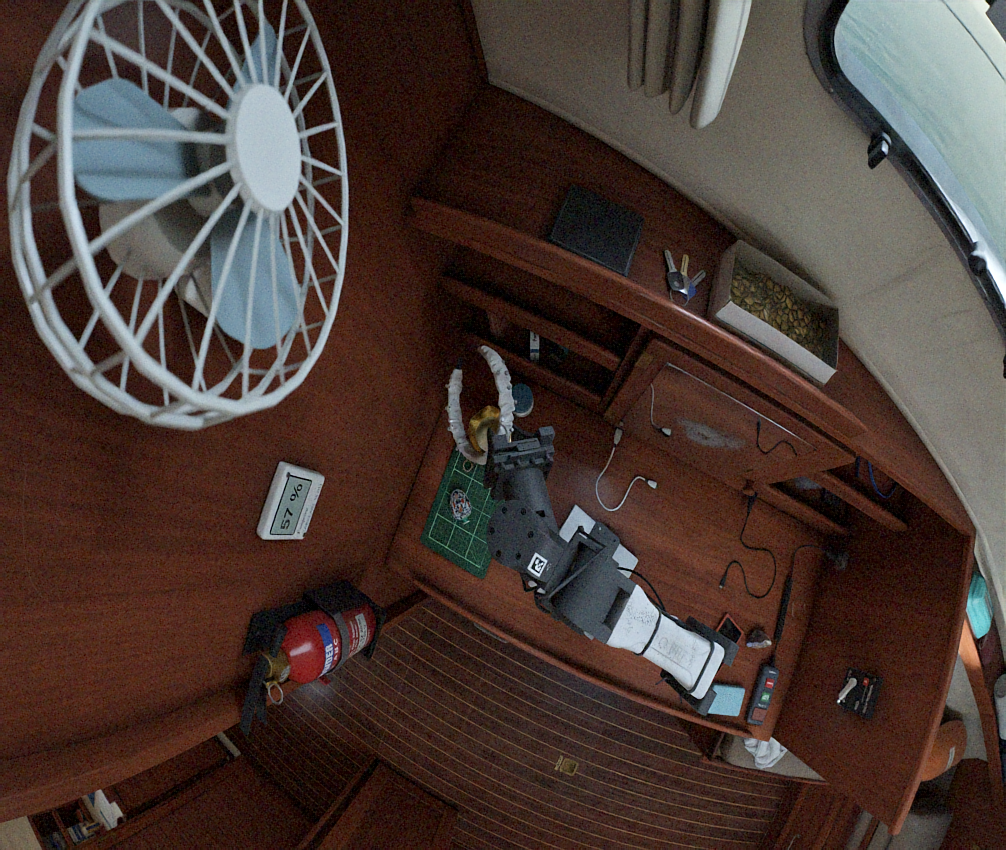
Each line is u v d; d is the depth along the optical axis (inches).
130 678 8.13
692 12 6.08
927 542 16.98
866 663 19.28
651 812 50.14
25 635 3.72
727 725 27.29
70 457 5.70
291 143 5.03
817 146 10.01
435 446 35.86
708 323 15.62
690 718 27.56
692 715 27.74
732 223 17.50
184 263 3.31
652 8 6.68
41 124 2.71
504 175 19.74
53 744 3.85
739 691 27.70
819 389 14.58
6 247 2.76
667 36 7.66
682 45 7.09
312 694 58.97
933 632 13.56
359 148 14.25
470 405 36.49
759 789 48.22
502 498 19.92
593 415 35.46
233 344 11.43
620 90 15.66
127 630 8.13
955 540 14.03
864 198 9.65
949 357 9.69
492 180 19.71
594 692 56.83
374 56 12.55
